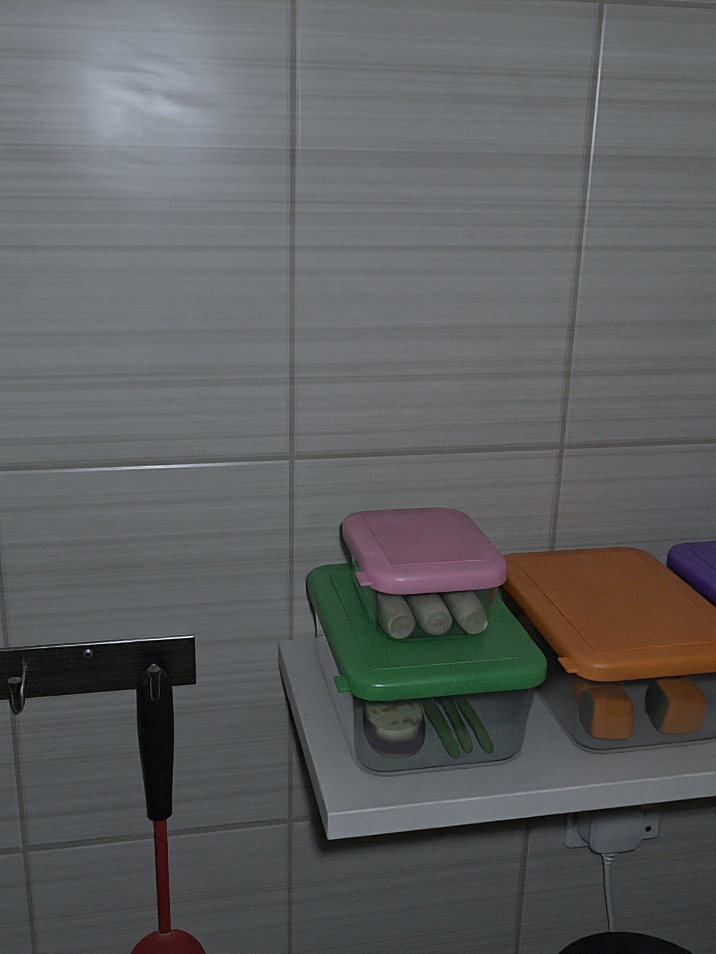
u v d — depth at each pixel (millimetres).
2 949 808
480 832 867
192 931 839
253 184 666
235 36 637
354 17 647
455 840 864
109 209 653
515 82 680
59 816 782
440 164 687
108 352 681
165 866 790
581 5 673
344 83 658
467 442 753
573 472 779
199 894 830
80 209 650
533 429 761
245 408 712
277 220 677
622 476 788
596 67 687
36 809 776
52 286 661
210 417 709
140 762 781
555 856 892
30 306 662
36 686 741
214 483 724
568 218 716
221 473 723
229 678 774
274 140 661
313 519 748
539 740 653
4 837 778
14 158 633
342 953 878
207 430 711
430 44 661
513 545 788
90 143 639
